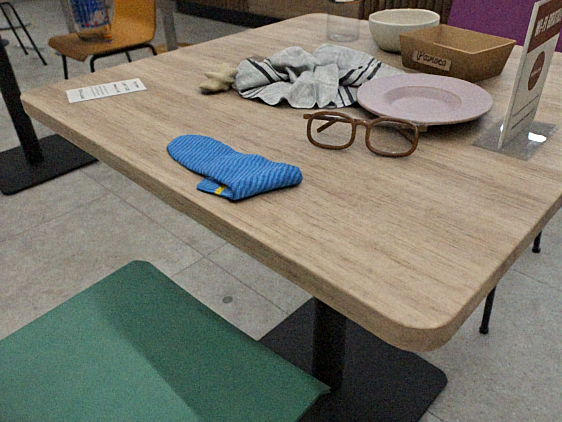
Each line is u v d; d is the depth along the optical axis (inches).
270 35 37.23
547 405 41.74
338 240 15.25
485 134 21.33
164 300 29.24
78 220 68.13
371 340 47.57
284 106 24.87
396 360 45.46
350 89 26.51
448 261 14.22
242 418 22.35
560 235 61.65
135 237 64.29
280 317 51.37
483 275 13.67
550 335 48.15
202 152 20.35
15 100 75.89
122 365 25.42
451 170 18.74
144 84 28.50
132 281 30.48
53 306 53.88
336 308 13.99
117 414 23.04
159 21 174.30
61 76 123.86
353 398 42.23
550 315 50.36
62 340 26.74
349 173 18.81
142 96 26.81
